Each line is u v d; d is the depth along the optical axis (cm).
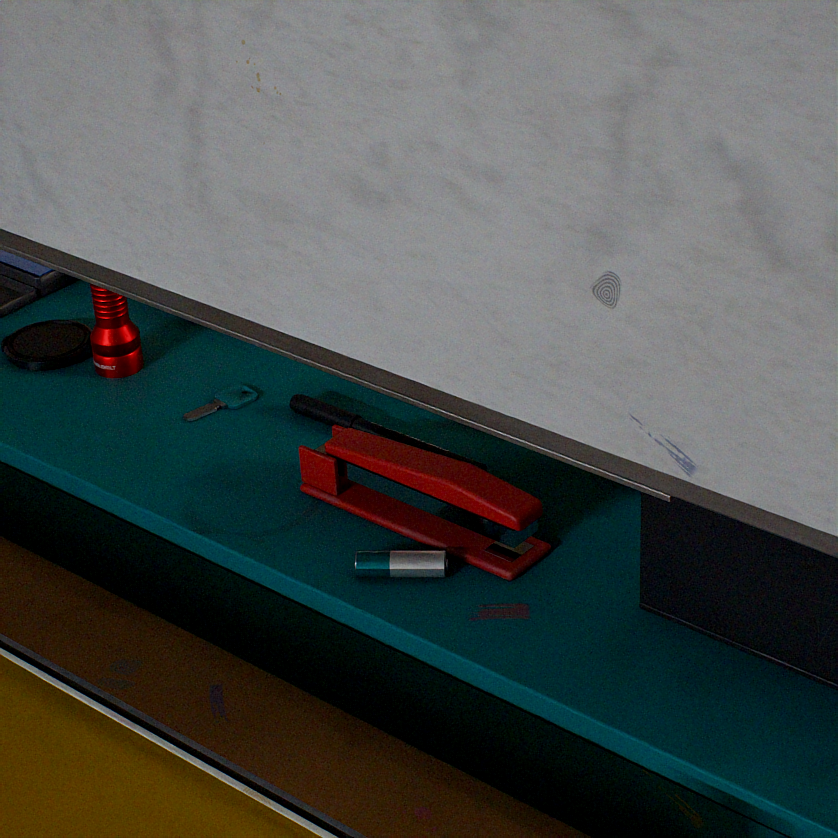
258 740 99.3
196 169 100.0
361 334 97.0
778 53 74.1
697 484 86.4
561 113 82.4
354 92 90.0
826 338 78.4
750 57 75.0
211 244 101.8
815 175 75.4
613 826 95.6
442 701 100.5
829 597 92.0
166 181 102.0
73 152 106.3
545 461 113.8
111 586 117.3
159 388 123.6
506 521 102.4
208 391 123.0
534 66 82.3
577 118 82.0
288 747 98.7
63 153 106.9
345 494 110.6
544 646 98.4
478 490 103.6
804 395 80.3
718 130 77.5
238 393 122.0
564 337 87.9
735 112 76.6
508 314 89.6
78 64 102.7
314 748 98.5
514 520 102.0
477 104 85.3
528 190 85.5
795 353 79.7
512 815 93.5
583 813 96.8
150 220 104.4
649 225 81.9
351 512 109.7
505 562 104.0
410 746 98.3
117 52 100.1
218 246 101.5
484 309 90.5
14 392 124.1
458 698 99.5
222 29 94.1
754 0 73.8
